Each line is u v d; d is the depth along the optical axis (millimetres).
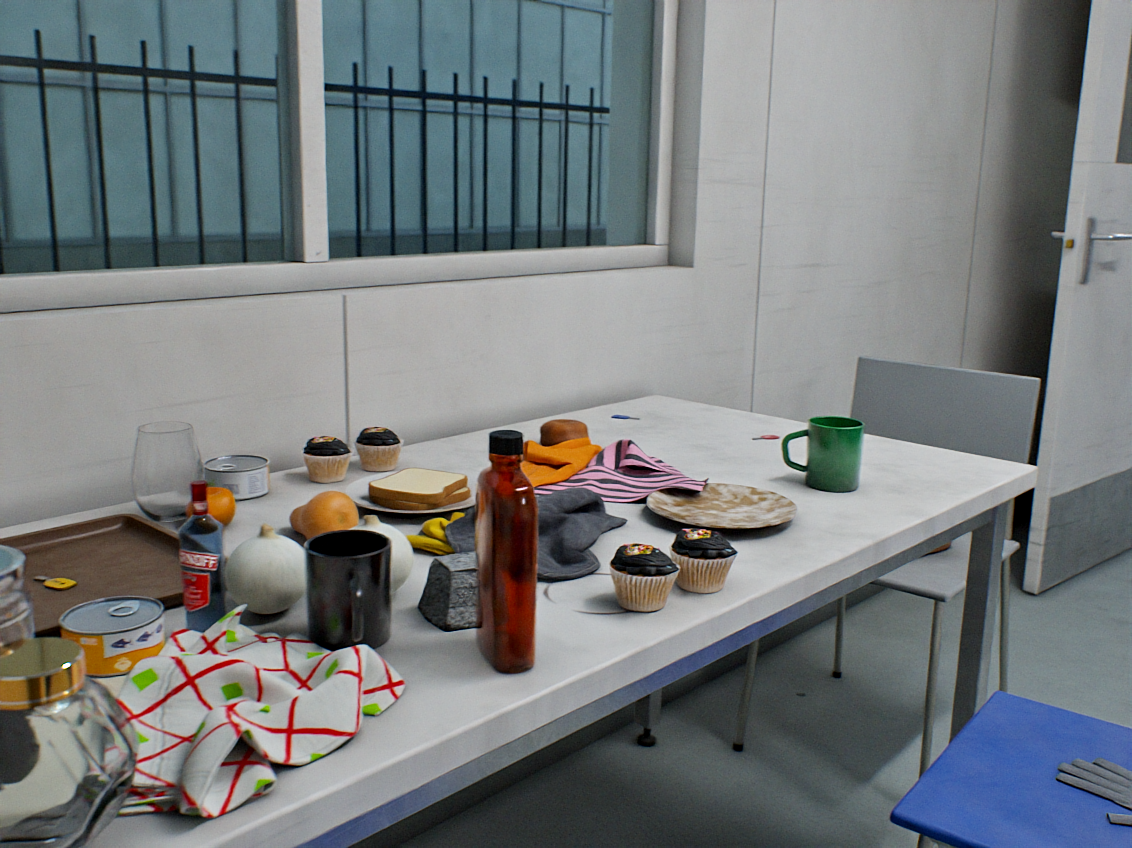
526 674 993
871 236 2889
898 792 2205
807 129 2585
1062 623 3070
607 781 2223
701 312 2401
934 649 2063
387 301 1778
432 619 1101
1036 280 3766
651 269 2296
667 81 2299
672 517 1393
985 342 3540
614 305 2187
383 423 1814
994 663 2806
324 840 857
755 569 1272
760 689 2637
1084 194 3008
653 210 2351
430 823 2048
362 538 1080
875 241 2909
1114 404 3396
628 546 1163
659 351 2316
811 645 2892
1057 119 3667
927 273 3160
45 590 1158
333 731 857
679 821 2090
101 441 1472
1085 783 1372
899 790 2212
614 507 1498
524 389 2041
